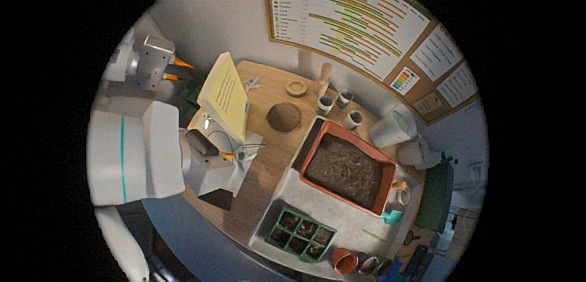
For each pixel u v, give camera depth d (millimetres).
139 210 617
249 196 339
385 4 74
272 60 434
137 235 510
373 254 287
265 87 422
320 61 346
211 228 369
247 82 407
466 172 177
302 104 405
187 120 1076
